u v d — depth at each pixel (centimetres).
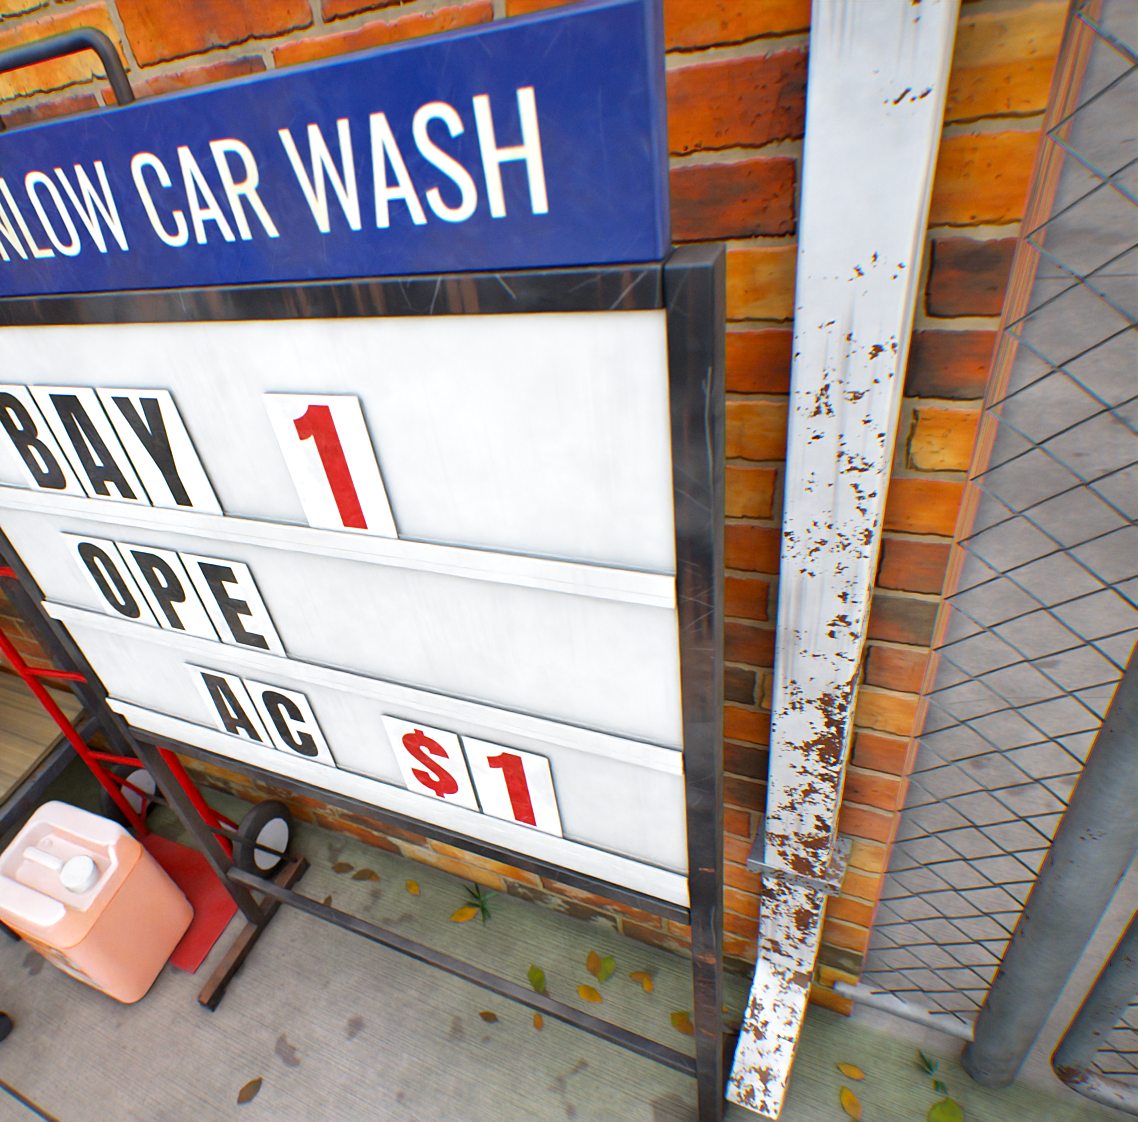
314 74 58.7
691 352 58.3
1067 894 109.3
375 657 103.8
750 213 78.3
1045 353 275.3
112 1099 187.8
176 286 78.4
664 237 54.9
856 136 64.0
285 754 132.0
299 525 93.3
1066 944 115.3
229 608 111.8
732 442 94.2
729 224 79.7
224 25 90.9
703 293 55.3
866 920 138.2
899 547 92.8
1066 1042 132.2
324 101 59.6
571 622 82.9
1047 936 115.9
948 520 88.2
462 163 57.8
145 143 69.4
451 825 123.1
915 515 89.6
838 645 95.4
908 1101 148.4
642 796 96.0
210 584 110.1
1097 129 367.3
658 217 54.0
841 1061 155.3
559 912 189.0
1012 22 61.7
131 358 88.9
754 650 112.3
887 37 59.5
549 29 50.0
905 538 91.8
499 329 65.4
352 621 101.1
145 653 135.1
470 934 191.7
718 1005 120.2
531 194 56.9
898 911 170.4
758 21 68.8
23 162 77.4
